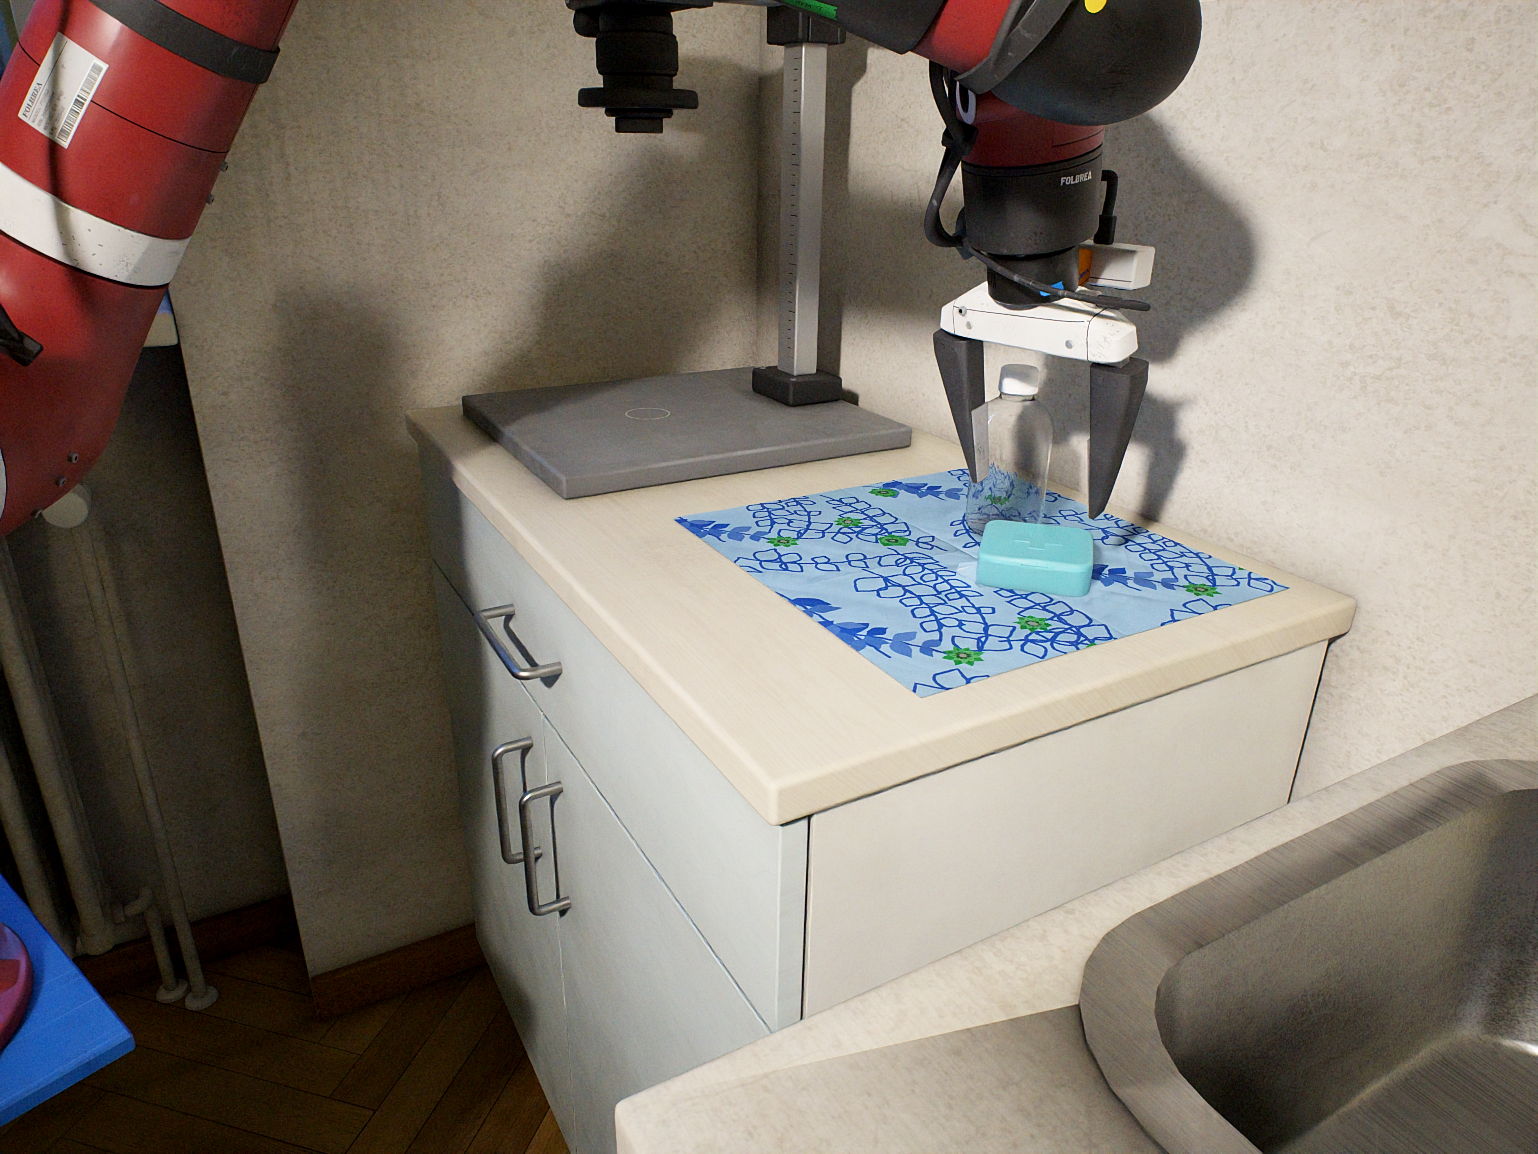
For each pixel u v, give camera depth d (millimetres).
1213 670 683
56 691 1343
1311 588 761
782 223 1125
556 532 842
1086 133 587
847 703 597
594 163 1252
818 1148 291
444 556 1193
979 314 691
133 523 1320
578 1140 1135
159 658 1392
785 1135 294
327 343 1174
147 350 1262
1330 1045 435
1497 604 668
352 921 1449
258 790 1523
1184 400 848
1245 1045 399
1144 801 706
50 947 640
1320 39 701
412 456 1266
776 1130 296
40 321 561
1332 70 698
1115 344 635
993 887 654
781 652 654
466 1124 1315
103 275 569
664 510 895
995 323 685
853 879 584
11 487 524
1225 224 787
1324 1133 445
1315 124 714
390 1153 1276
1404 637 725
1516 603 658
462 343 1249
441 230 1193
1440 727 715
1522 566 651
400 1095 1353
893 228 1136
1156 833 728
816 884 570
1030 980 350
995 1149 291
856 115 1157
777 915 567
